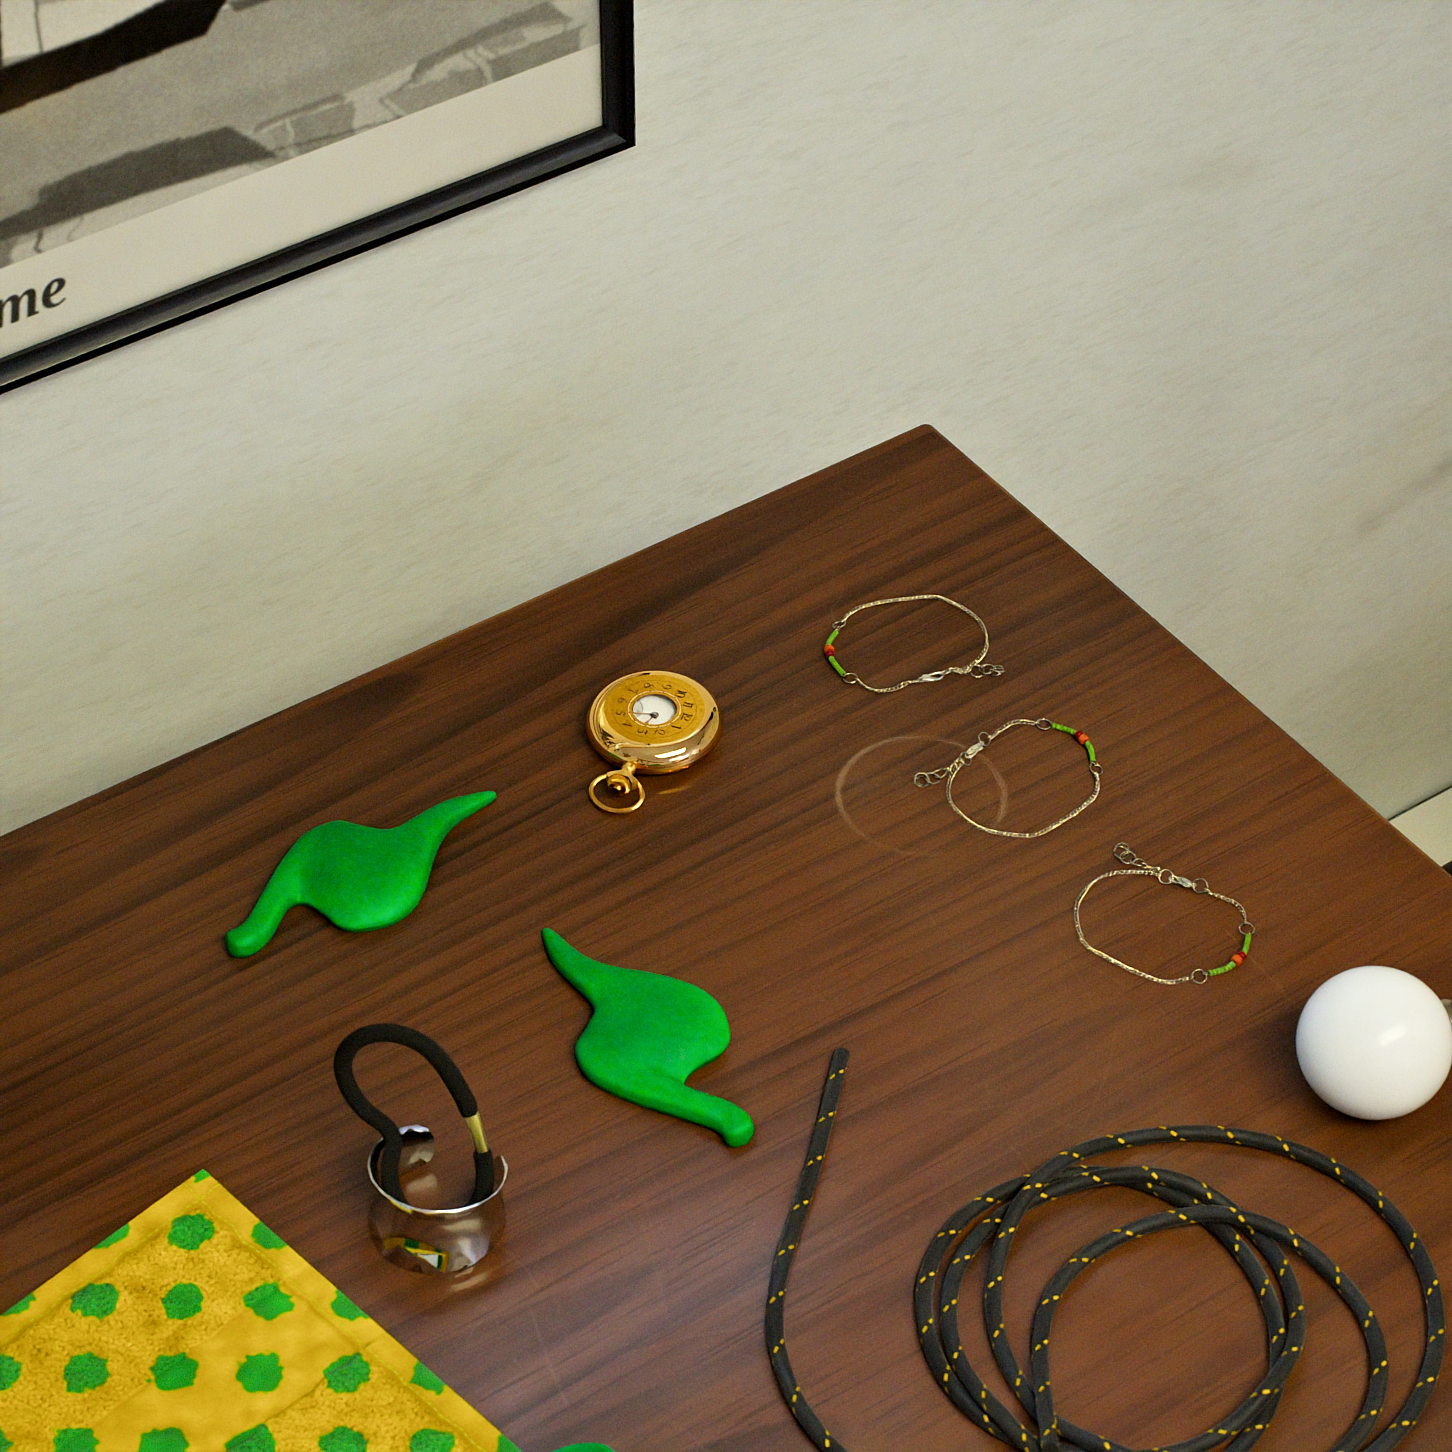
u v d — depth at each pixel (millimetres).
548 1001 1262
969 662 1386
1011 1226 1180
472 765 1346
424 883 1295
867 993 1264
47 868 1309
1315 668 2121
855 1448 1128
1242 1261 1174
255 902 1296
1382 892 1299
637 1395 1142
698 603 1411
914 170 1651
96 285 1398
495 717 1365
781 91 1570
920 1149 1214
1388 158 1858
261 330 1477
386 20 1402
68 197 1364
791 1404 1135
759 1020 1255
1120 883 1302
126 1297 1165
